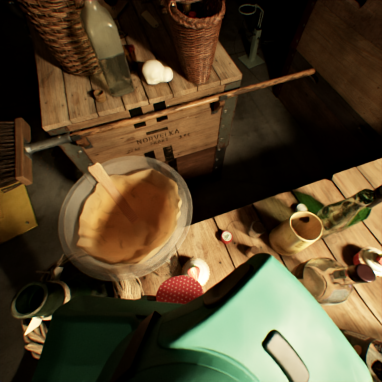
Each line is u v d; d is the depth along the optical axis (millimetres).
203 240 619
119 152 1068
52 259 1448
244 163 1760
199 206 1597
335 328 108
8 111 2055
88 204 264
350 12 1297
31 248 1483
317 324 104
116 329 147
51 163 1789
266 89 2135
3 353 1248
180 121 1032
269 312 101
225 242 603
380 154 1337
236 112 2009
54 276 336
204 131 1151
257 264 112
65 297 312
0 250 1483
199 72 859
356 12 1274
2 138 814
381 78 1226
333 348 103
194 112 1015
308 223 550
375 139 1337
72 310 158
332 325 107
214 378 75
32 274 1409
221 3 725
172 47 1026
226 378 77
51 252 1469
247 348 93
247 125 1938
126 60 793
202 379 74
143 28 1100
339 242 611
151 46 1036
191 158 1327
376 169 714
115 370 85
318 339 102
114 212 297
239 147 1832
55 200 1640
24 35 2559
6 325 1297
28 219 1562
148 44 1040
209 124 1119
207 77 894
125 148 1059
